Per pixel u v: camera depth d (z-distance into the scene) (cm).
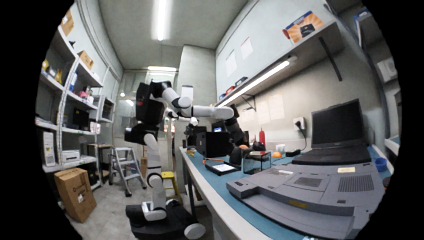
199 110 61.3
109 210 41.8
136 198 95.3
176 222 58.8
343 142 25.3
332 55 32.9
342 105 29.6
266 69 62.5
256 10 91.7
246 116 121.1
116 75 193.8
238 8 121.2
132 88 253.0
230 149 78.1
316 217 5.4
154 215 51.4
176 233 46.7
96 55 90.2
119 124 246.6
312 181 13.6
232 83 154.1
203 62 213.9
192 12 126.4
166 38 177.1
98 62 104.7
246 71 122.5
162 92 64.5
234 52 149.5
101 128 148.2
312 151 38.6
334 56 31.7
